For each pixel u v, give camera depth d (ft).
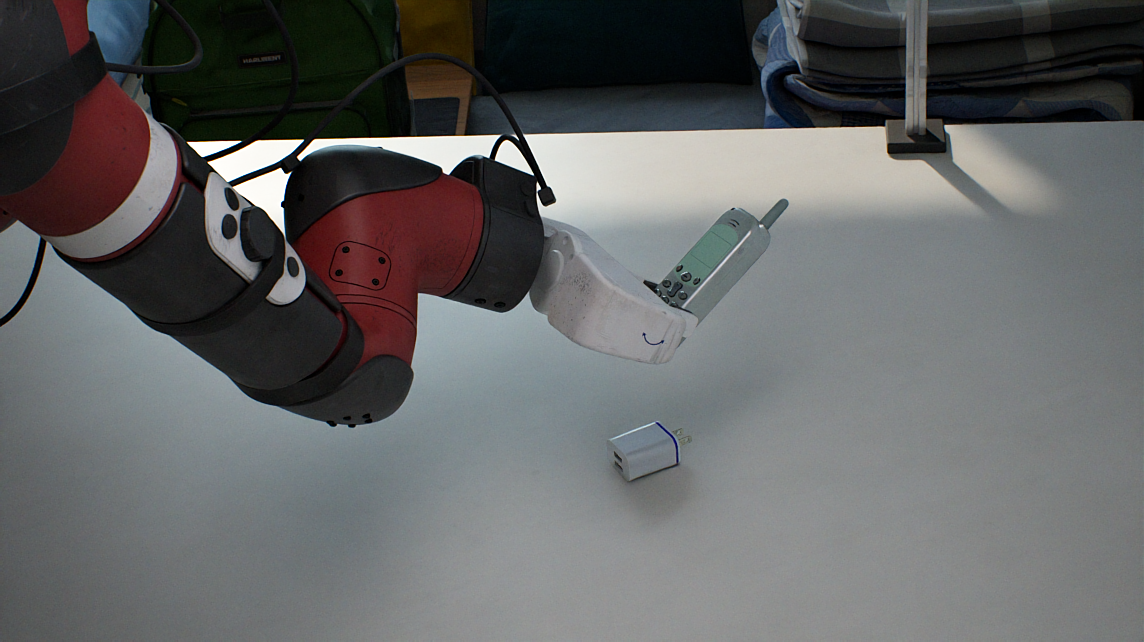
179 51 8.168
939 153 6.700
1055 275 5.923
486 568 4.874
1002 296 5.839
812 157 6.746
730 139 6.919
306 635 4.699
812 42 8.812
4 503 5.279
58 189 3.336
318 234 4.348
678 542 4.909
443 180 4.532
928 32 8.654
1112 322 5.665
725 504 5.034
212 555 5.006
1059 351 5.551
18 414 5.669
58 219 3.401
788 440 5.264
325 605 4.794
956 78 8.700
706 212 6.449
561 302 4.646
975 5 8.850
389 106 8.323
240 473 5.321
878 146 6.783
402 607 4.765
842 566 4.777
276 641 4.687
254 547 5.022
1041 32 8.703
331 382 4.052
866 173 6.610
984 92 8.902
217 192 3.634
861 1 8.918
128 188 3.426
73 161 3.313
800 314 5.834
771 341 5.713
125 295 3.633
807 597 4.684
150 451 5.448
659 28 10.052
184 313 3.694
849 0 8.889
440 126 9.556
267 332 3.834
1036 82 8.943
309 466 5.326
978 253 6.076
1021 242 6.116
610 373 5.625
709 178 6.664
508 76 10.263
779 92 8.997
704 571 4.800
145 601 4.860
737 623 4.619
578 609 4.708
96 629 4.778
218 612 4.801
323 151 4.440
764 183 6.601
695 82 10.255
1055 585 4.654
